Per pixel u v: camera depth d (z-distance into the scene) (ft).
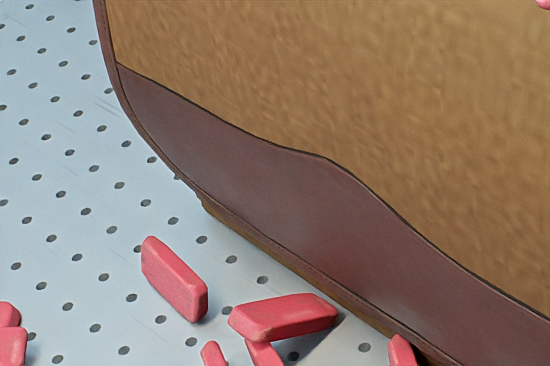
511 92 1.450
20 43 2.967
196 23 1.900
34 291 2.402
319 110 1.752
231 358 2.196
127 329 2.289
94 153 2.642
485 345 1.758
